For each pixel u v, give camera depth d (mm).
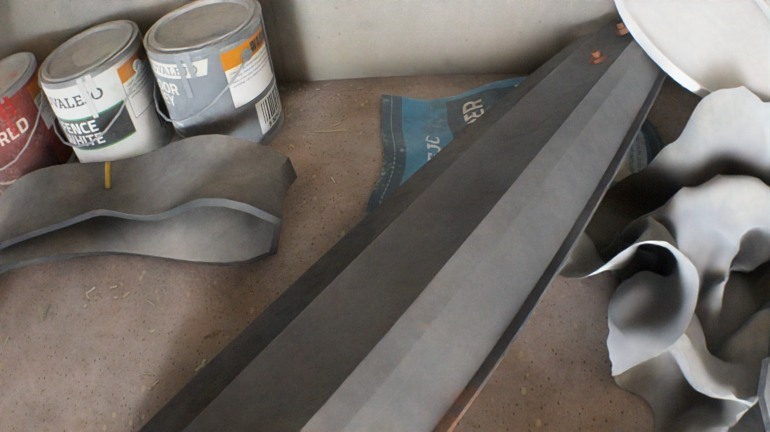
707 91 539
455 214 427
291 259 626
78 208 617
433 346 339
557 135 455
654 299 445
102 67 612
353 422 299
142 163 685
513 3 754
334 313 395
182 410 396
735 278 557
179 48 607
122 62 636
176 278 615
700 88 542
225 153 618
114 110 662
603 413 478
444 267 366
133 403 507
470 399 339
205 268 623
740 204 472
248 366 372
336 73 858
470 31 796
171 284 609
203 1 700
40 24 734
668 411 468
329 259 495
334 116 799
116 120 674
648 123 743
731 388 398
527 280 396
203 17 672
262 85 706
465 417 490
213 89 653
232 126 706
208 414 347
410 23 787
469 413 492
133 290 605
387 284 390
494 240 382
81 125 656
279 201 576
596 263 499
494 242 381
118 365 537
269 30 791
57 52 662
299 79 866
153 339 559
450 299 351
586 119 474
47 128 705
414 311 344
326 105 819
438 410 336
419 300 349
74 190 644
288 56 830
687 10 600
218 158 614
